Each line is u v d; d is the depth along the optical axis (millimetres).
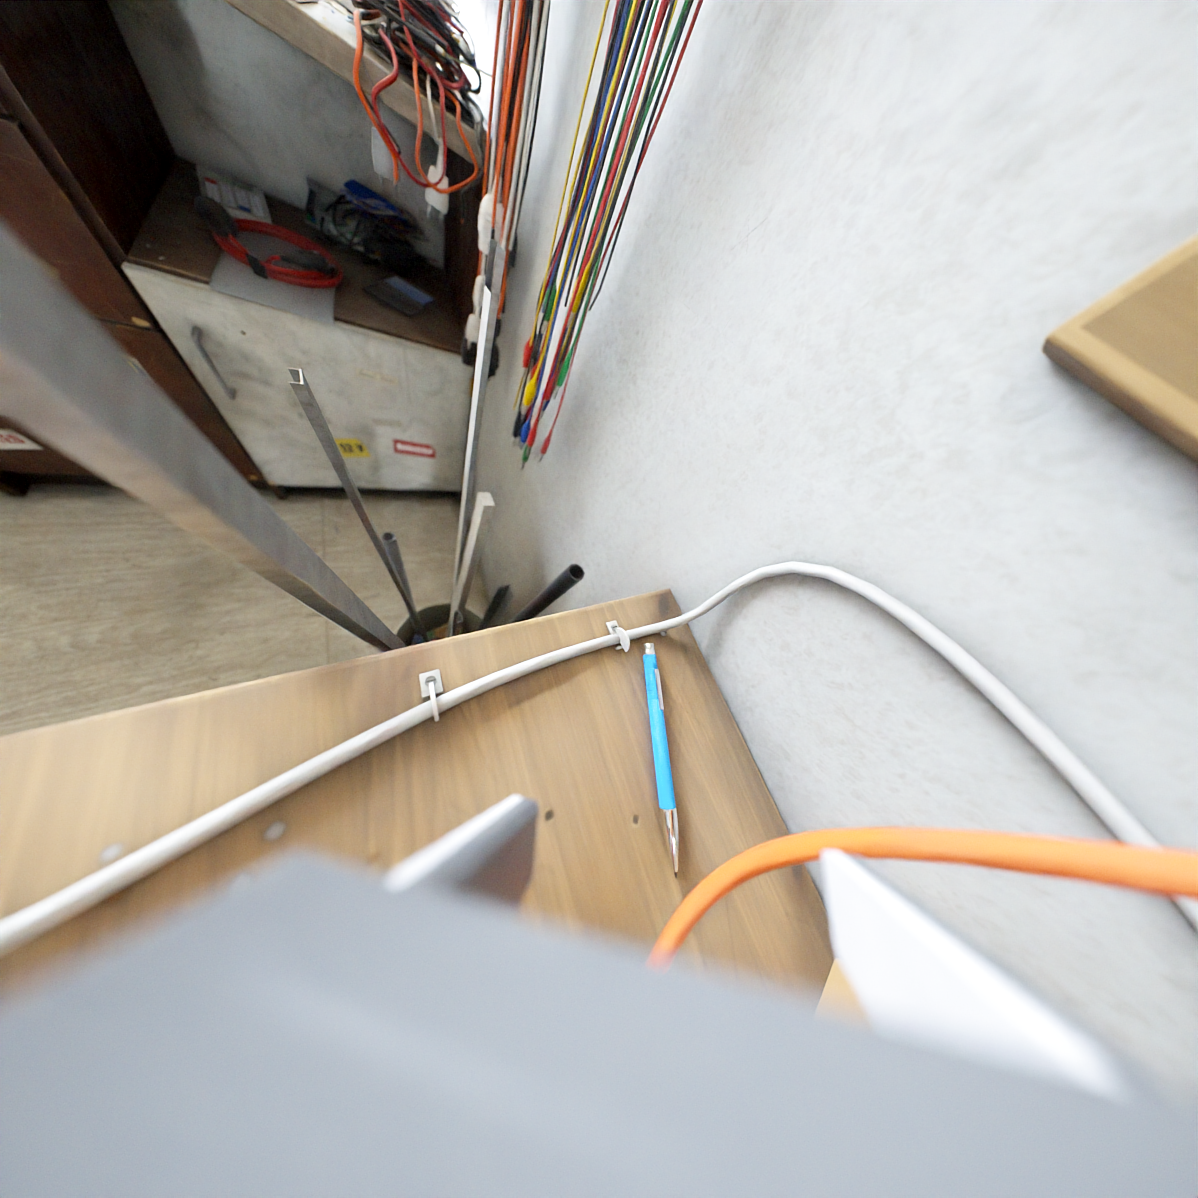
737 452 208
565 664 190
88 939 79
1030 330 105
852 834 97
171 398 570
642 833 162
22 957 74
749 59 166
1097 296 94
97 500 688
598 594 396
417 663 151
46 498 649
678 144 211
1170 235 84
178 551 716
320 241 658
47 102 337
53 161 345
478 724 151
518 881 66
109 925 82
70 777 90
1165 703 94
